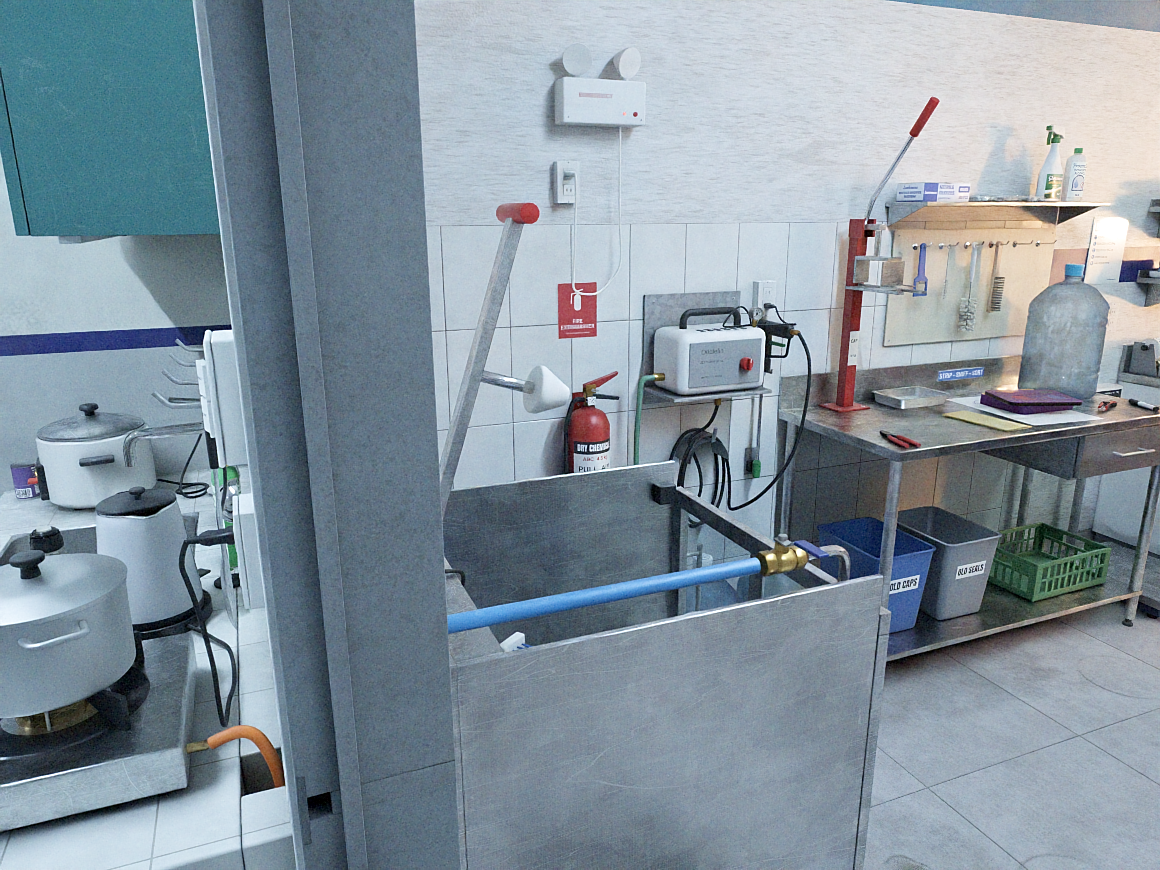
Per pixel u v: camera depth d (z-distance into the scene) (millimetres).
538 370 1189
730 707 1090
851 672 1163
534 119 2348
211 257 2118
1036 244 3203
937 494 3357
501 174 2351
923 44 2791
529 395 1201
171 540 1337
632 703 1025
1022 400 2824
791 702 1132
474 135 2295
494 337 2464
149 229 1297
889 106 2800
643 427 2741
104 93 1230
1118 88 3185
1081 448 2731
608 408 2673
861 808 1246
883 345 3041
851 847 1260
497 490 1537
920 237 2977
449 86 2237
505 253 1116
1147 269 3508
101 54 1217
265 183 636
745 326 2617
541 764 994
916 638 2741
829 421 2759
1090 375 3537
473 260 2381
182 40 1251
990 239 3108
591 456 2520
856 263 2773
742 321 2788
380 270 685
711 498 2922
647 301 2617
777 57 2593
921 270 2957
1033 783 2265
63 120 1219
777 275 2796
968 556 2798
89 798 929
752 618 1066
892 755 2385
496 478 2581
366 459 720
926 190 2746
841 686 1162
